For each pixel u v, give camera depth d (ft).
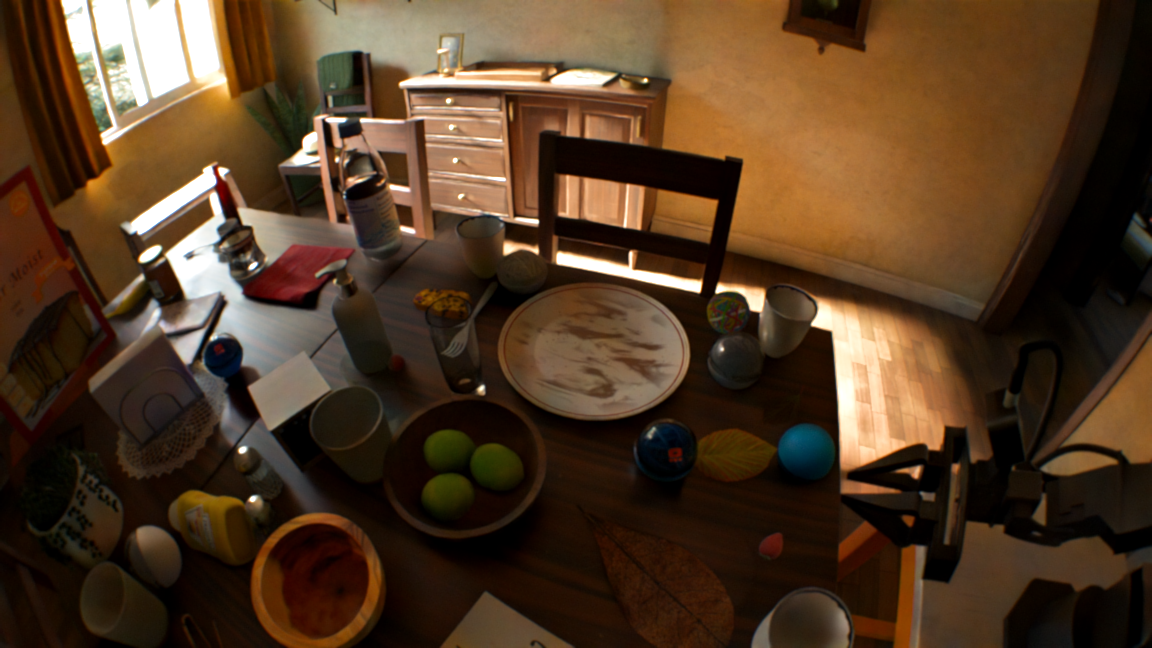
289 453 1.499
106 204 4.864
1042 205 4.372
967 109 4.355
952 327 6.012
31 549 2.585
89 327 1.872
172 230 6.402
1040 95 3.613
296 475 1.575
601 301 2.315
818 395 1.911
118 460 1.477
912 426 4.657
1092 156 3.428
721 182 2.605
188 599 1.111
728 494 1.576
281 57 7.496
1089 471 0.656
